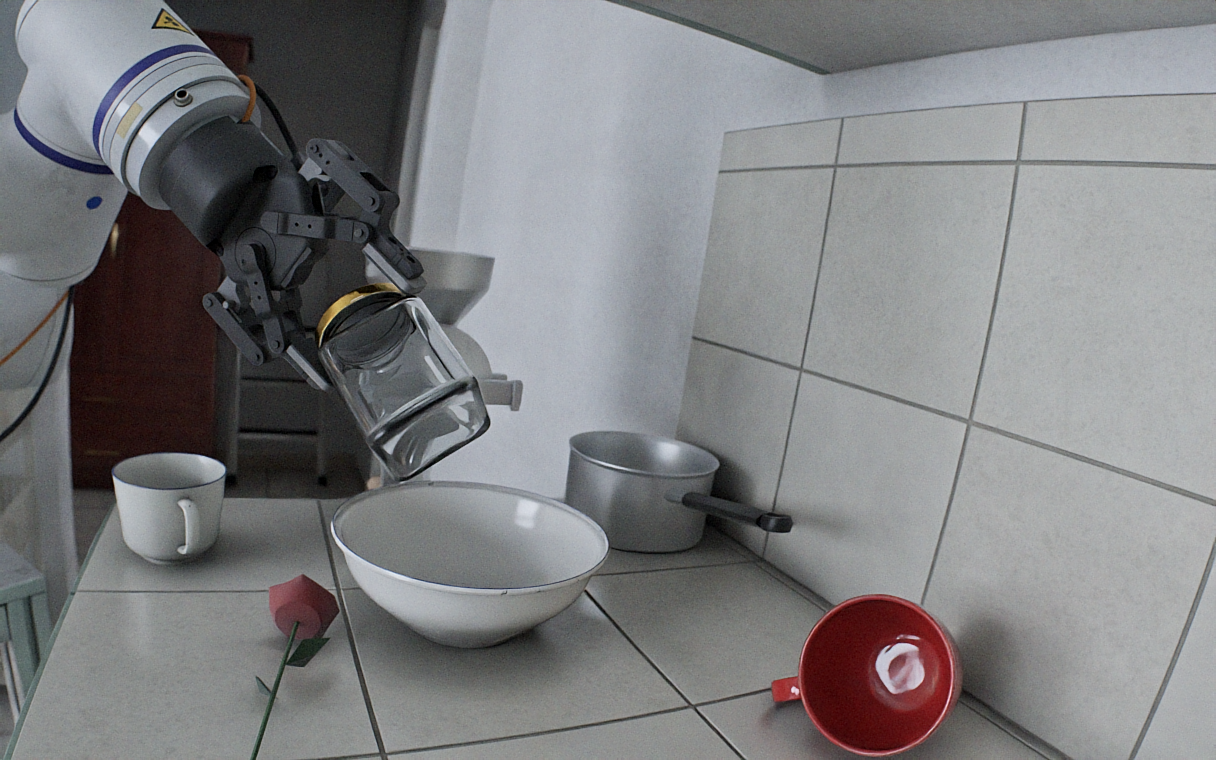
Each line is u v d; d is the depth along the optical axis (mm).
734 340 784
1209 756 330
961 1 433
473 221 1758
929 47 535
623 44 1076
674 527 704
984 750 425
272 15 2789
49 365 625
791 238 706
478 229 1714
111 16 355
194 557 524
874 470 599
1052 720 430
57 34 349
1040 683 442
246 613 468
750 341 759
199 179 370
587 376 1132
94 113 358
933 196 550
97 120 359
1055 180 451
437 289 625
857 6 486
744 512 576
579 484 718
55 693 332
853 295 629
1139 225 397
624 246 1042
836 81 663
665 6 559
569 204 1229
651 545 700
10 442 1340
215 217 380
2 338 565
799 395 688
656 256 960
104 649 385
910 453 565
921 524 550
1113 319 414
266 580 520
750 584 661
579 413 1152
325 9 2884
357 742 363
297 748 347
